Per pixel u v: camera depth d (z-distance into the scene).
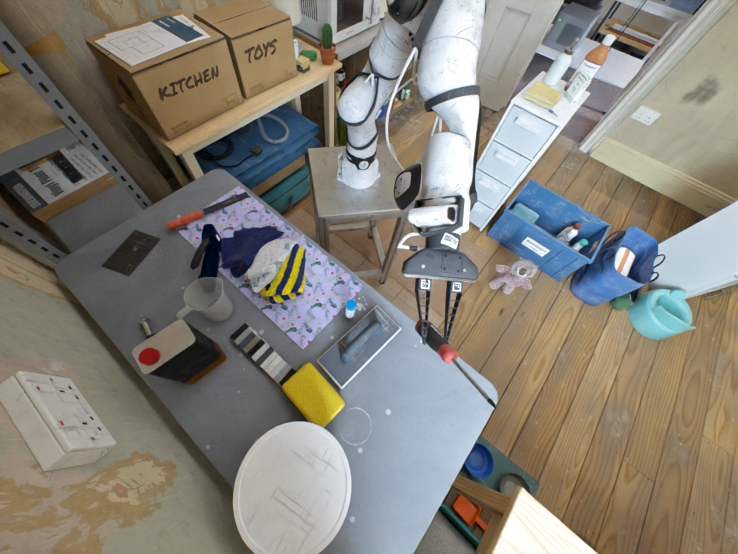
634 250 1.780
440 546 1.172
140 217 0.930
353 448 0.676
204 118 1.210
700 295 1.897
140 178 1.386
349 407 0.717
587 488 1.341
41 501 0.320
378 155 1.254
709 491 1.373
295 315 0.814
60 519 0.320
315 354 0.770
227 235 0.920
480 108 0.567
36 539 0.286
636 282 1.502
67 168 1.142
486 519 1.258
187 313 0.796
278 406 0.706
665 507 1.329
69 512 0.335
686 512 1.330
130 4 1.184
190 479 0.591
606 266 1.611
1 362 0.436
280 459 0.526
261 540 0.473
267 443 0.536
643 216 2.197
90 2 1.099
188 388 0.709
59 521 0.318
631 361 1.647
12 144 0.670
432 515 0.629
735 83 1.767
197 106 1.158
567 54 1.325
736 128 1.879
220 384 0.719
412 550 0.600
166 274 0.845
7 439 0.346
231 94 1.239
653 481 1.375
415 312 1.683
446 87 0.524
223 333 0.778
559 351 1.643
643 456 1.422
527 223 1.716
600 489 1.343
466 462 1.336
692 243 1.644
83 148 1.208
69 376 0.543
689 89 1.900
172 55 0.995
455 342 1.620
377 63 0.750
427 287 0.503
